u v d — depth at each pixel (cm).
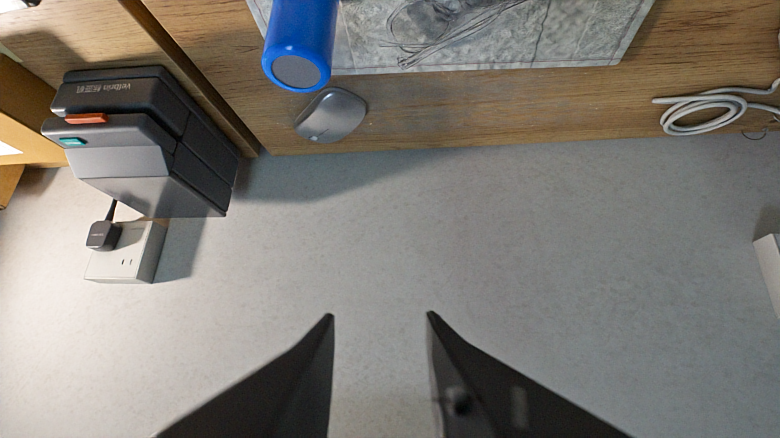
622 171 52.5
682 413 41.3
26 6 33.1
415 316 49.7
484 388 7.9
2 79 43.1
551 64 40.5
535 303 47.9
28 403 53.9
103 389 52.9
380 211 56.2
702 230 47.9
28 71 45.7
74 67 45.0
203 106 50.5
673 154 52.2
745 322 43.5
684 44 37.9
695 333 43.9
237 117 55.7
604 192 51.8
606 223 50.2
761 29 36.0
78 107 42.6
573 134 52.2
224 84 46.4
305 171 61.0
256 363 50.8
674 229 48.5
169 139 44.4
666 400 41.9
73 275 60.8
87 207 65.6
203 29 39.1
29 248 64.3
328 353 11.5
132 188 48.0
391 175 58.2
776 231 46.5
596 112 47.8
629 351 44.3
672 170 51.4
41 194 68.4
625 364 43.8
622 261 48.1
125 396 52.0
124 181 46.3
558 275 48.7
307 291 53.4
